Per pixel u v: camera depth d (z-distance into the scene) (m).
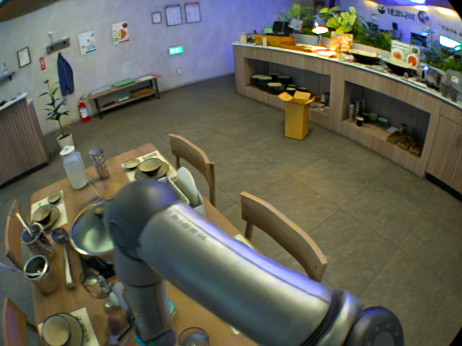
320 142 2.814
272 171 2.438
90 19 3.564
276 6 5.457
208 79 5.494
